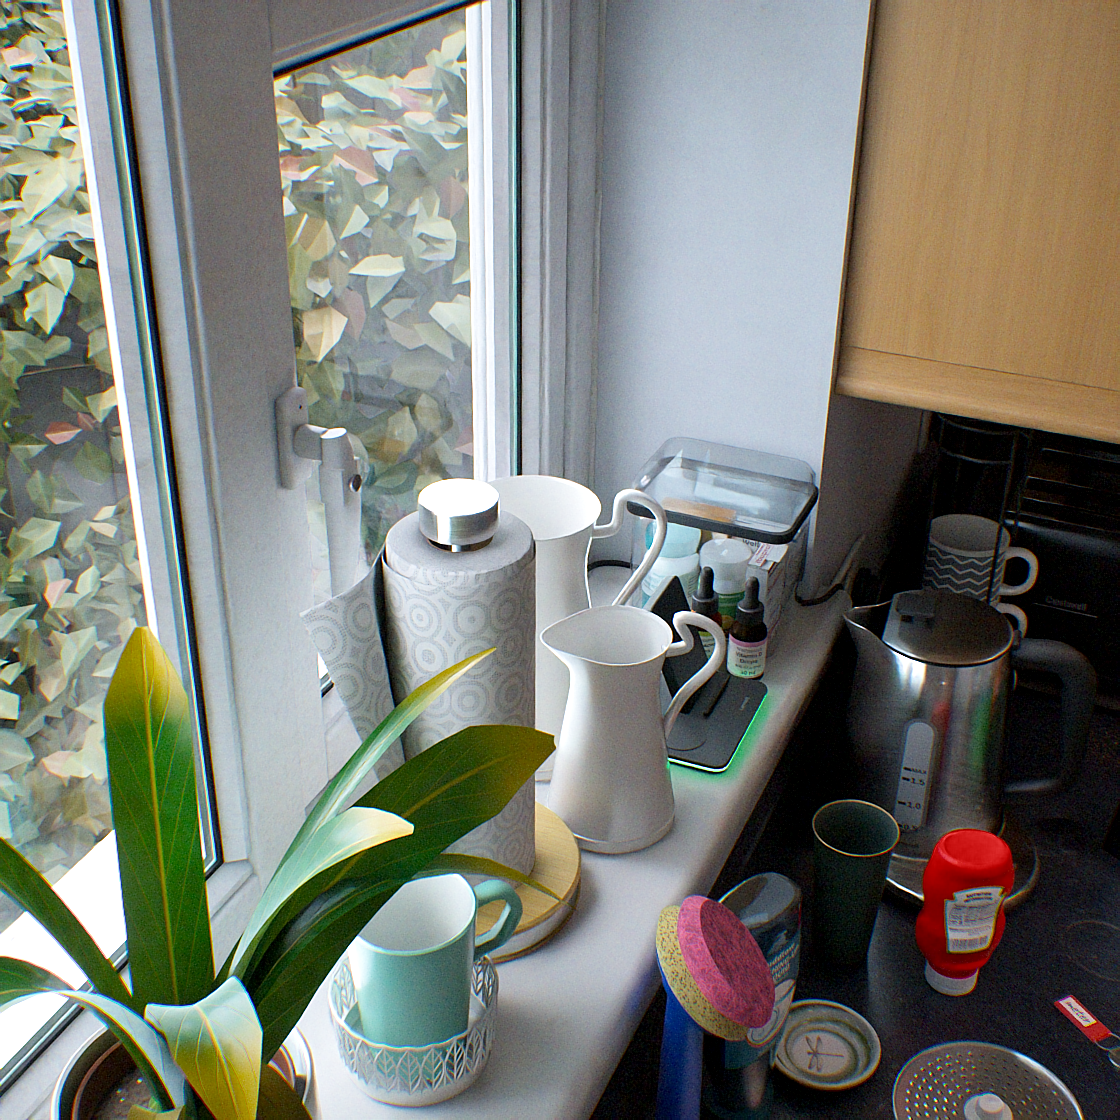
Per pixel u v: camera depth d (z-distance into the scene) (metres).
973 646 1.435
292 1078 0.871
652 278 1.439
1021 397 1.367
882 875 1.367
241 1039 0.700
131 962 0.840
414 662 1.022
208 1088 0.684
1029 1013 1.370
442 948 0.944
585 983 1.089
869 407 1.613
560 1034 1.048
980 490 1.794
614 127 1.388
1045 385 1.353
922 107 1.289
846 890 1.365
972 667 1.422
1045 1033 1.350
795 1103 1.281
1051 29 1.223
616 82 1.368
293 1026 0.872
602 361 1.500
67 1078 0.863
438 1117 0.987
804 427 1.445
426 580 0.990
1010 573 1.758
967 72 1.263
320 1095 1.001
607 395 1.515
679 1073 1.103
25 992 0.709
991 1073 1.309
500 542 1.018
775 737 1.353
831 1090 1.293
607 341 1.488
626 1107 1.200
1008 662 1.450
